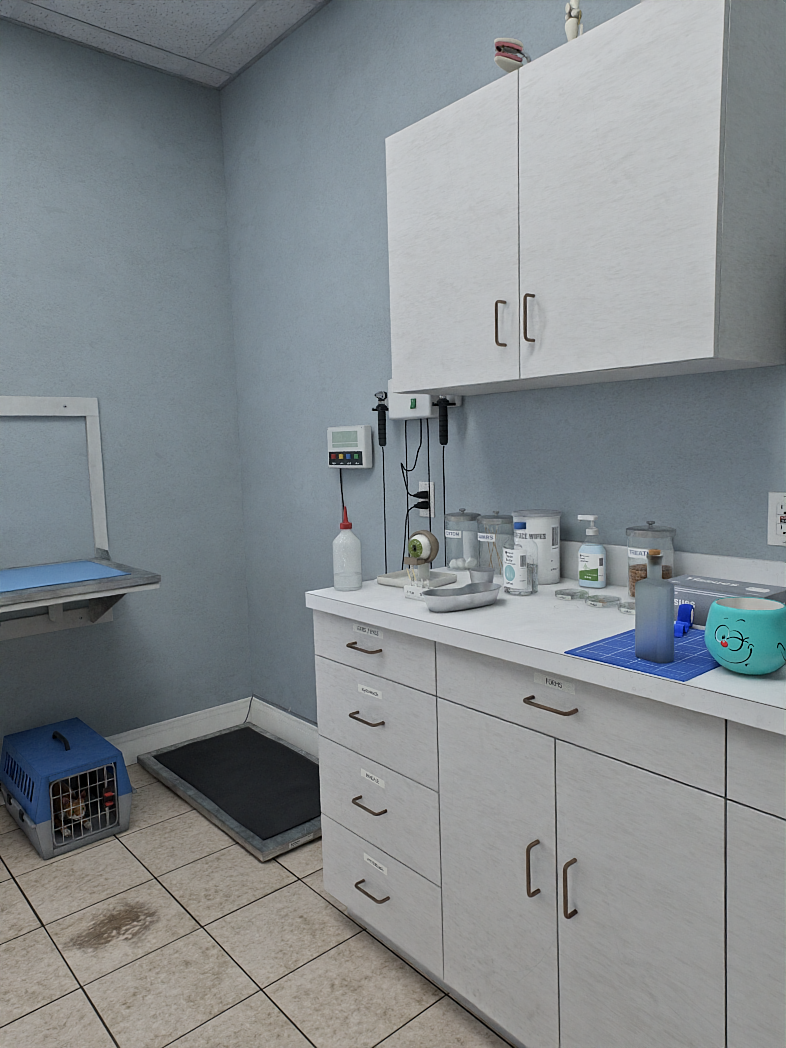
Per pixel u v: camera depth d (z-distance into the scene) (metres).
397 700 1.689
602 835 1.292
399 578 2.035
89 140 2.831
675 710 1.164
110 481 2.950
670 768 1.180
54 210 2.764
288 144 2.813
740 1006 1.132
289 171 2.824
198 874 2.269
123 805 2.522
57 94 2.752
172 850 2.408
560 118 1.554
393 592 1.867
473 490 2.245
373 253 2.498
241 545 3.344
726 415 1.645
